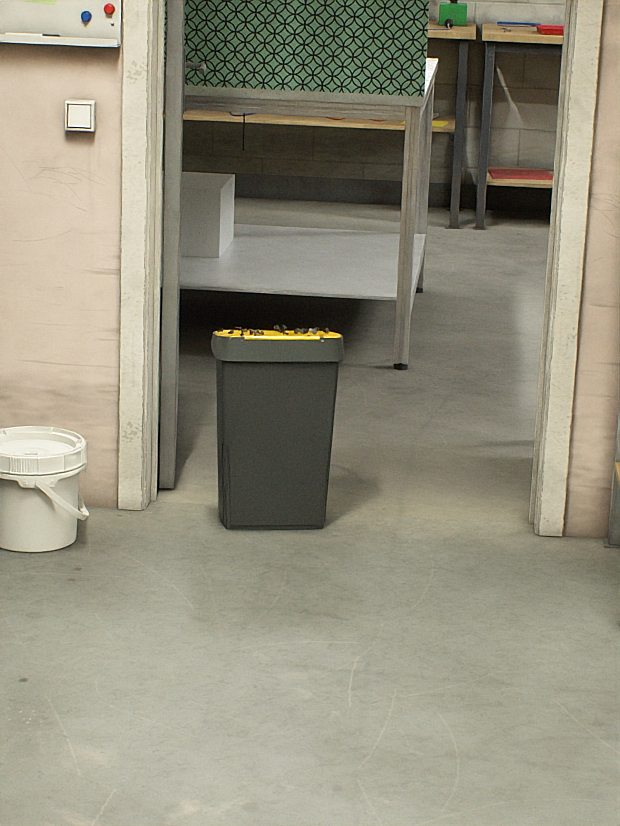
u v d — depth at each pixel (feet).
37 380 16.095
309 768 11.767
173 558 15.213
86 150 15.546
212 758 11.851
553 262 15.580
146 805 11.232
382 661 13.391
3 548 15.271
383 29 20.157
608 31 14.951
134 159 15.489
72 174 15.607
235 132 31.398
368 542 15.736
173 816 11.115
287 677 13.070
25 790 11.358
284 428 15.680
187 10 20.306
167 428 16.660
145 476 16.235
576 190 15.255
